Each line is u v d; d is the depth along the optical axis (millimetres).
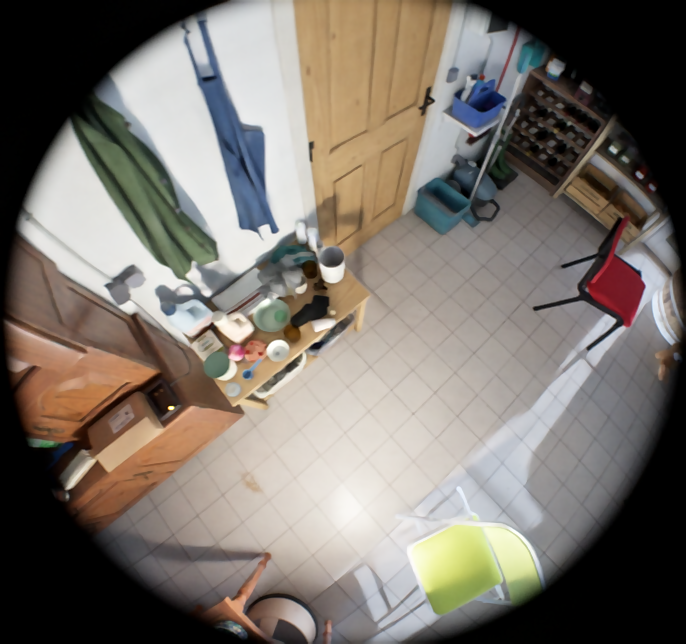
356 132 1349
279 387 1887
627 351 2020
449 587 1157
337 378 1960
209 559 1556
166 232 877
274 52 811
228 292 1517
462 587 1158
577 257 2321
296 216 1514
